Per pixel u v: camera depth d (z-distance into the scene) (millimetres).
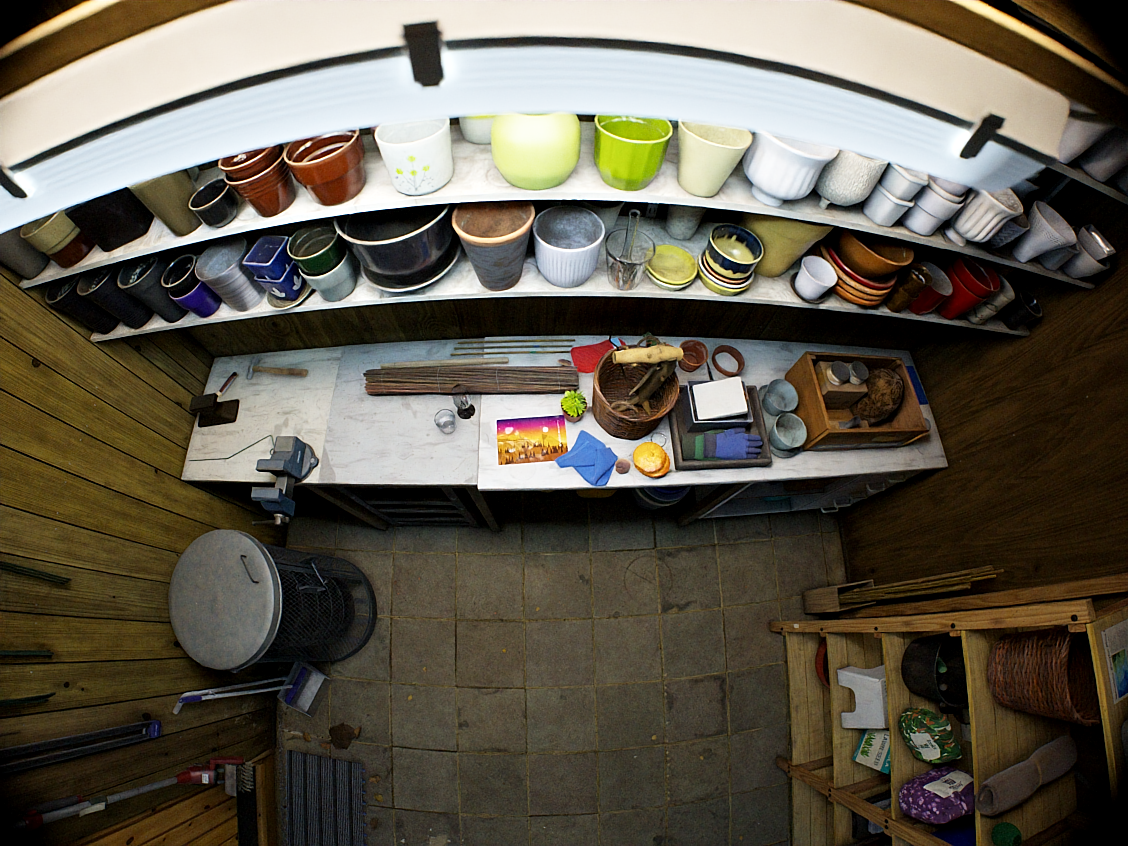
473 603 2188
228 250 931
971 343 1355
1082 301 854
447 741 1896
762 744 1883
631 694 2015
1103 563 789
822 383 1463
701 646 2109
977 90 181
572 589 2229
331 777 1772
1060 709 608
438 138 645
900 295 978
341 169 660
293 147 659
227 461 1474
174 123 194
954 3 151
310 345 1658
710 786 1804
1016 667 759
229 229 732
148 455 1264
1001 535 1206
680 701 1996
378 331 1612
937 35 172
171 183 617
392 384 1517
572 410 1476
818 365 1483
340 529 2313
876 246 997
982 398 1317
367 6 168
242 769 1152
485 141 801
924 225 742
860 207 790
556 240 1025
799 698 1816
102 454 1047
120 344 1117
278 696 1873
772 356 1686
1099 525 816
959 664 1110
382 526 2247
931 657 1064
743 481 1486
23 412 758
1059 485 971
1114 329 759
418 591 2202
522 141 638
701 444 1477
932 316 1050
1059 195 818
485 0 172
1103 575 784
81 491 954
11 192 186
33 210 217
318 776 1748
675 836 1697
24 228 610
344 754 1829
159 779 1021
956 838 852
